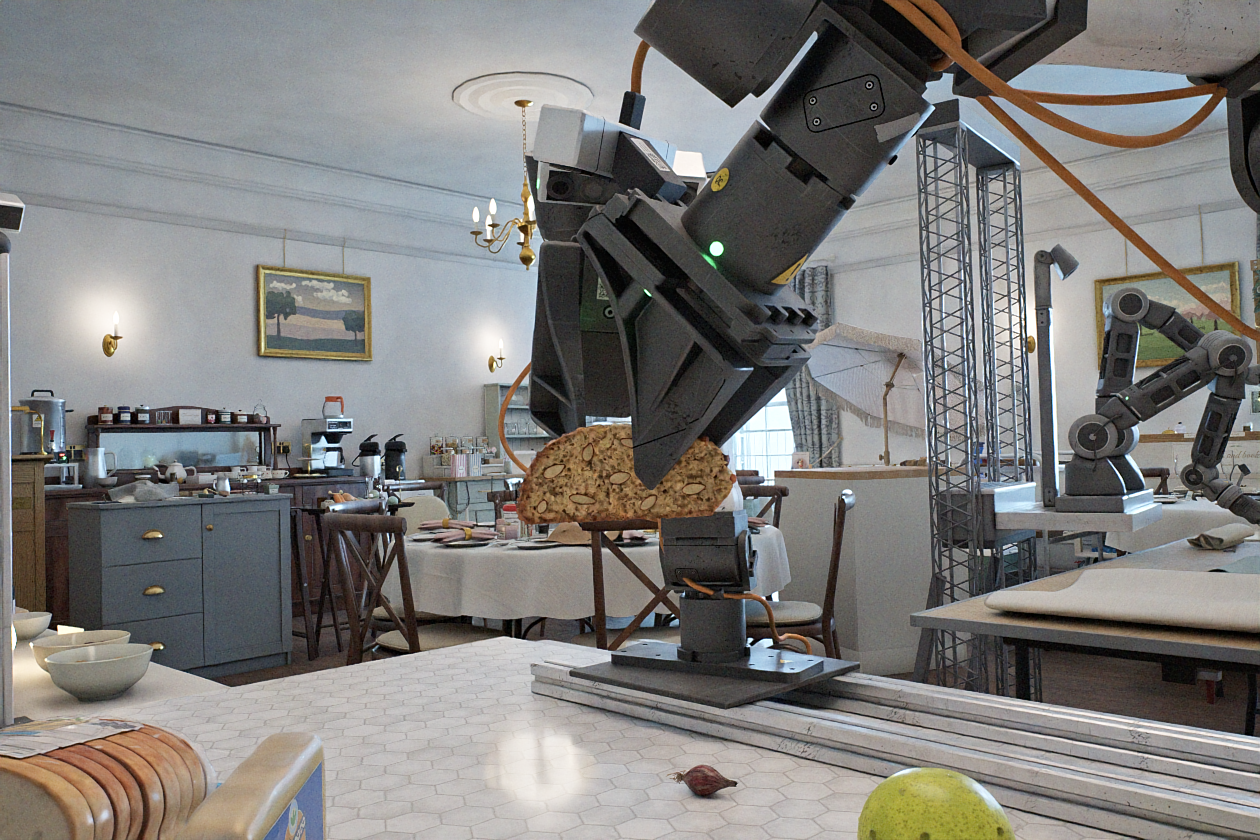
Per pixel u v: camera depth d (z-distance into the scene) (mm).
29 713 1344
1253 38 474
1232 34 471
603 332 574
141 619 4740
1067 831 636
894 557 4687
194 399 6923
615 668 976
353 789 756
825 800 704
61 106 6091
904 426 8622
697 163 559
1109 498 2527
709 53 406
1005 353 8523
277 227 7408
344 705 1011
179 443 6780
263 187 7316
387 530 2969
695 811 690
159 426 6554
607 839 645
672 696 877
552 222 628
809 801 703
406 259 8191
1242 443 5367
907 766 734
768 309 446
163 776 535
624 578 3078
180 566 4878
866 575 4633
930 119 2726
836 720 798
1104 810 636
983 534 2701
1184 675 1647
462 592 3113
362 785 764
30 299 6230
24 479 5091
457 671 1153
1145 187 7766
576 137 453
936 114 2716
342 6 4847
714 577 935
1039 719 801
